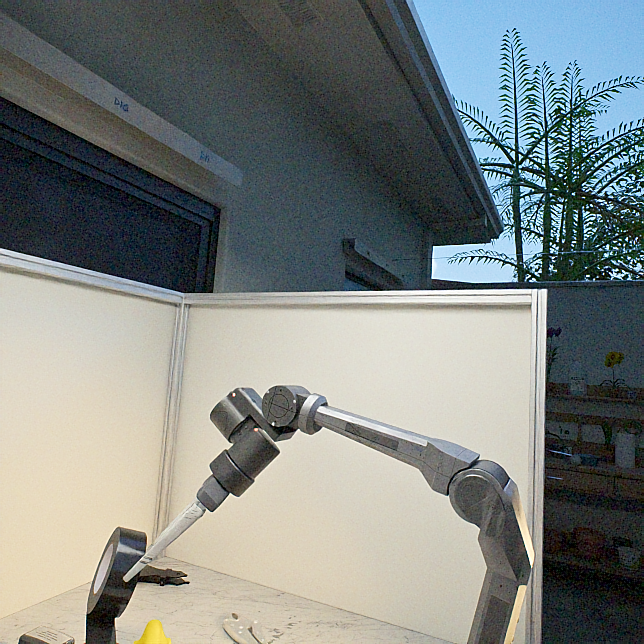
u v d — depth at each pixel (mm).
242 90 1945
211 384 1409
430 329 1151
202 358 1435
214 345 1422
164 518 1397
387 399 1175
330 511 1203
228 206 1877
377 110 2575
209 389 1410
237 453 675
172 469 1423
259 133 2054
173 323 1461
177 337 1448
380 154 3089
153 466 1397
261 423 683
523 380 1050
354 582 1154
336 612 1142
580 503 3855
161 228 1645
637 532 3669
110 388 1261
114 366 1271
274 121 2156
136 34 1470
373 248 3253
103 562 703
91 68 1334
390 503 1141
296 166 2332
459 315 1126
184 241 1743
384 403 1177
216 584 1245
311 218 2473
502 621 517
